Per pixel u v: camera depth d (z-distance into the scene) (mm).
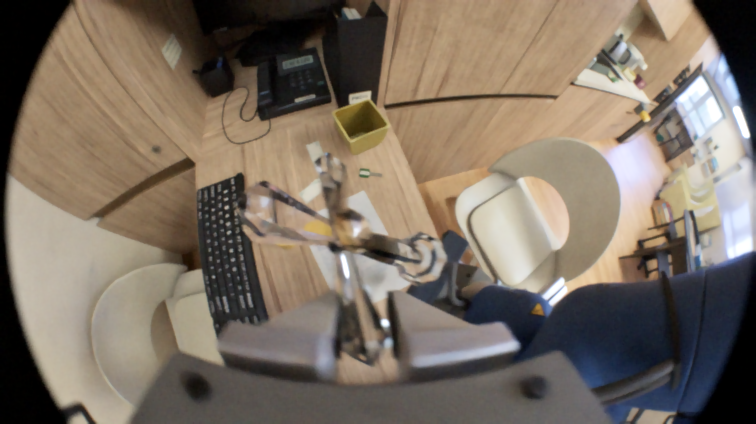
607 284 97
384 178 496
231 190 437
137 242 623
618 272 1311
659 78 675
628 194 1617
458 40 394
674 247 722
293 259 427
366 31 323
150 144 327
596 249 603
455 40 393
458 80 527
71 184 199
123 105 206
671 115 1890
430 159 961
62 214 205
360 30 318
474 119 743
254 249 423
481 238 809
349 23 298
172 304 611
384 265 441
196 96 454
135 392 255
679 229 1261
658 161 2140
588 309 95
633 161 1845
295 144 502
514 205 857
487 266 804
